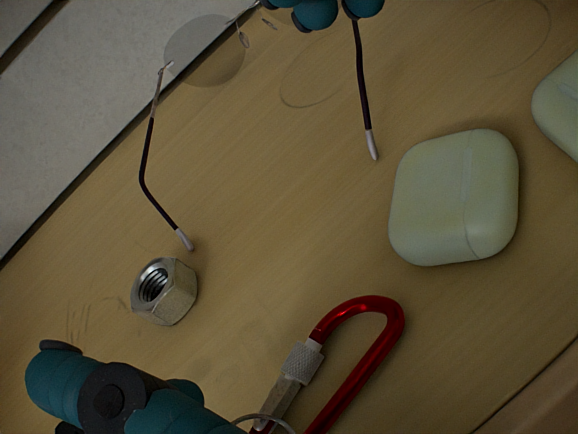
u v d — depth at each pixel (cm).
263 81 36.2
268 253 27.5
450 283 21.0
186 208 33.4
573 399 16.8
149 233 34.3
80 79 40.3
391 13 32.3
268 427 21.2
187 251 31.2
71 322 34.2
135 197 37.6
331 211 26.6
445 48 28.1
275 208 28.9
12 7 36.0
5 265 46.2
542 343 17.7
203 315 27.7
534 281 19.0
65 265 38.4
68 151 42.5
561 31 24.2
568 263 18.6
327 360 22.3
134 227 35.7
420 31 29.9
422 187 21.2
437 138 22.3
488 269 20.3
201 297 28.5
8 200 42.5
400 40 30.5
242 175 32.0
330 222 26.2
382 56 30.6
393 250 23.3
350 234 25.1
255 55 38.7
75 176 43.7
